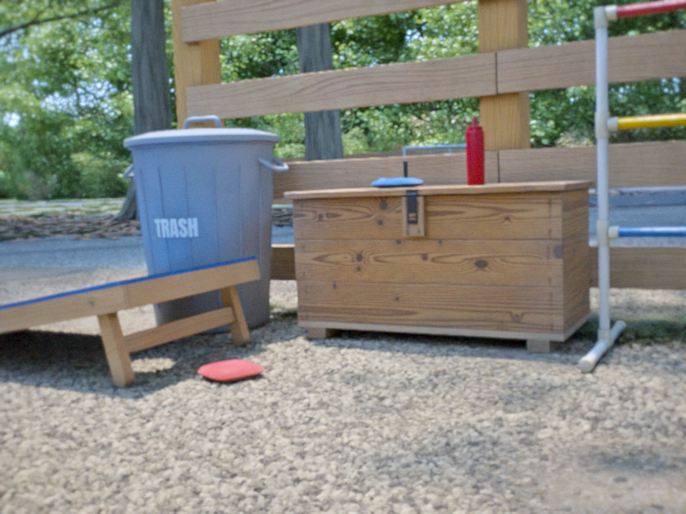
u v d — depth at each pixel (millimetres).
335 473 1424
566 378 2013
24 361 2470
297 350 2472
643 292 3328
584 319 2504
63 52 44353
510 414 1721
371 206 2483
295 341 2599
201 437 1649
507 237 2293
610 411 1717
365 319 2533
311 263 2604
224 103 3234
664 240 5585
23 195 46874
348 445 1563
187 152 2669
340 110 40923
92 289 2061
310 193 2551
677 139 32198
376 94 2921
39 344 2735
